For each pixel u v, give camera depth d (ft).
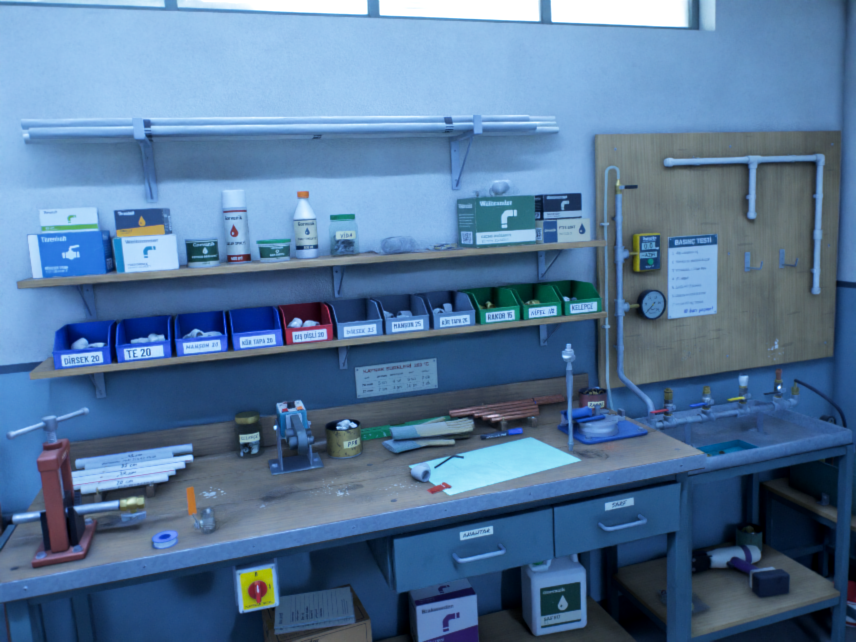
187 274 5.726
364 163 6.769
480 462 6.011
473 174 7.133
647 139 7.568
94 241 5.633
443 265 7.159
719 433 7.744
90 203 6.064
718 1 7.775
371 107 6.720
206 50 6.196
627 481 5.748
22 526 5.181
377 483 5.670
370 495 5.434
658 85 7.673
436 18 7.072
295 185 6.591
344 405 6.986
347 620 5.982
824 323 8.702
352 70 6.618
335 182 6.705
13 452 6.127
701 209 7.905
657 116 7.720
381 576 7.393
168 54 6.104
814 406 9.003
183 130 5.696
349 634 5.961
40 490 5.887
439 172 7.017
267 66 6.374
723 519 8.769
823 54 8.323
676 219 7.817
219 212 6.408
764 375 8.675
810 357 8.702
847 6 8.333
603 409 6.880
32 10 5.742
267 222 6.554
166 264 5.810
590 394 7.169
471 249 6.491
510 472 5.748
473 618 7.173
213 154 6.327
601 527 5.741
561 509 5.663
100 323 6.154
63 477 4.902
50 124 5.428
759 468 6.893
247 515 5.179
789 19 8.105
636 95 7.604
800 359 8.654
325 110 6.588
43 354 6.102
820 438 7.091
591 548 5.806
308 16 6.430
